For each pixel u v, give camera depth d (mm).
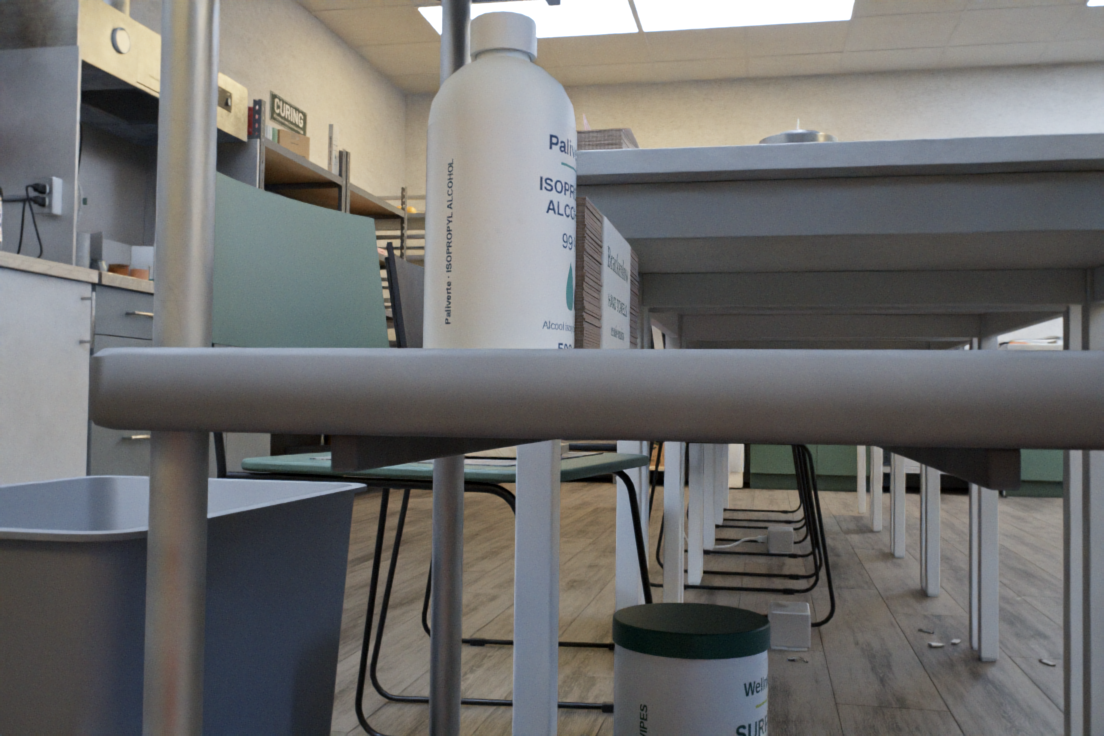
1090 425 354
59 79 3262
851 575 3256
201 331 456
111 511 938
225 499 919
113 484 941
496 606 2687
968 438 363
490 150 453
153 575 449
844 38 6419
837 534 4289
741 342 3047
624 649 707
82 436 3152
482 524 4469
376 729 1672
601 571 3267
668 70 7081
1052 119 6817
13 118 3290
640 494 1590
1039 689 1964
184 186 453
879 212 899
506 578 3115
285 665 771
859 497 5125
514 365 395
